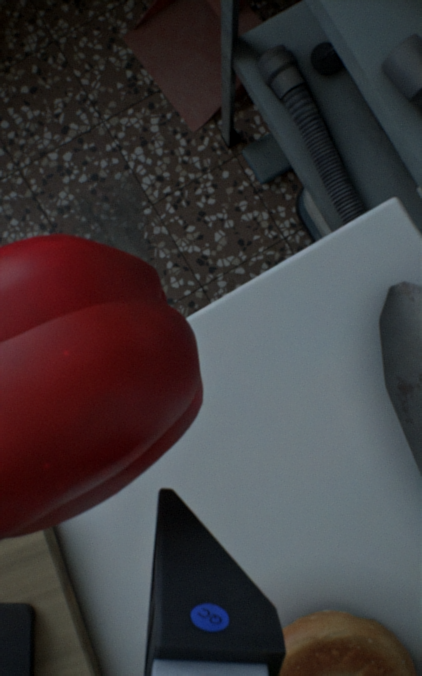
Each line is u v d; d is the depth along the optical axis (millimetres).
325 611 333
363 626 324
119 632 348
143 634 348
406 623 350
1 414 131
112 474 154
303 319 357
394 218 361
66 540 350
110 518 351
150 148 1255
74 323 140
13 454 130
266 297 358
